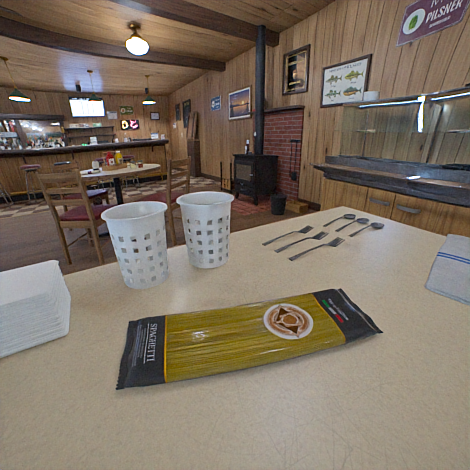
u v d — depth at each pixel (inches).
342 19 94.42
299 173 141.31
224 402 8.77
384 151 95.13
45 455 6.97
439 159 78.47
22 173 177.80
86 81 204.32
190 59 161.38
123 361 9.95
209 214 16.73
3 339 9.99
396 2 78.30
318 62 109.86
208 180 240.01
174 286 16.43
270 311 12.85
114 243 14.82
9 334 10.11
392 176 61.04
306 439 7.41
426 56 74.62
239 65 162.85
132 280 16.91
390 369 9.80
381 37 84.12
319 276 17.48
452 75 70.51
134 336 11.36
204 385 9.48
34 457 6.95
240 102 172.48
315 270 18.30
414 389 8.86
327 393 8.98
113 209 15.95
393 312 13.37
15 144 171.03
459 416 7.94
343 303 13.30
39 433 7.51
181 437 7.51
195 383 9.56
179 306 14.43
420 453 6.97
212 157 232.49
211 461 6.86
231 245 22.75
